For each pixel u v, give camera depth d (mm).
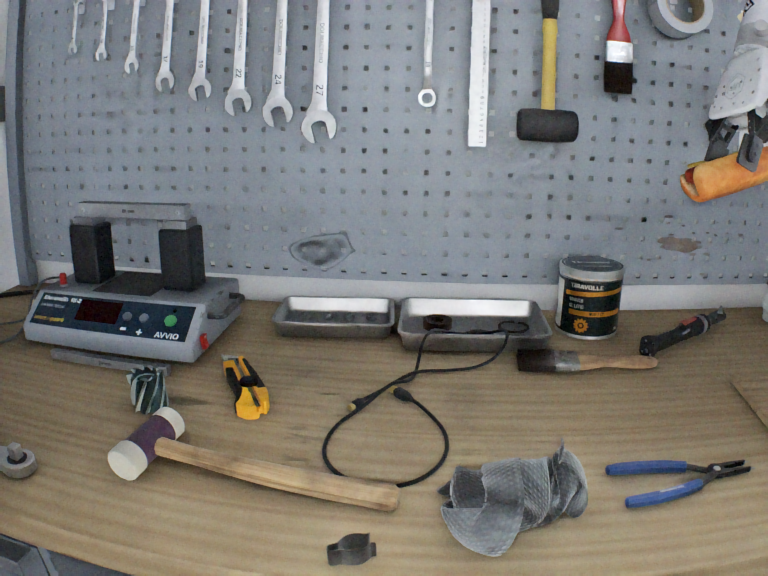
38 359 703
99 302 788
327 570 395
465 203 1009
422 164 996
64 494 428
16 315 857
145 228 1016
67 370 686
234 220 1014
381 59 960
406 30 951
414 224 1016
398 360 827
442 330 879
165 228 838
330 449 581
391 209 1011
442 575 397
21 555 419
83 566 492
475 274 1034
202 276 889
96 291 814
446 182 1002
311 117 939
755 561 384
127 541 388
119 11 935
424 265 1030
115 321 765
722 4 936
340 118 980
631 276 1036
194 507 454
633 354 855
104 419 580
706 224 1017
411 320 994
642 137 986
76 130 978
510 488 427
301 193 1005
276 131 983
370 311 1021
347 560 403
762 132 589
